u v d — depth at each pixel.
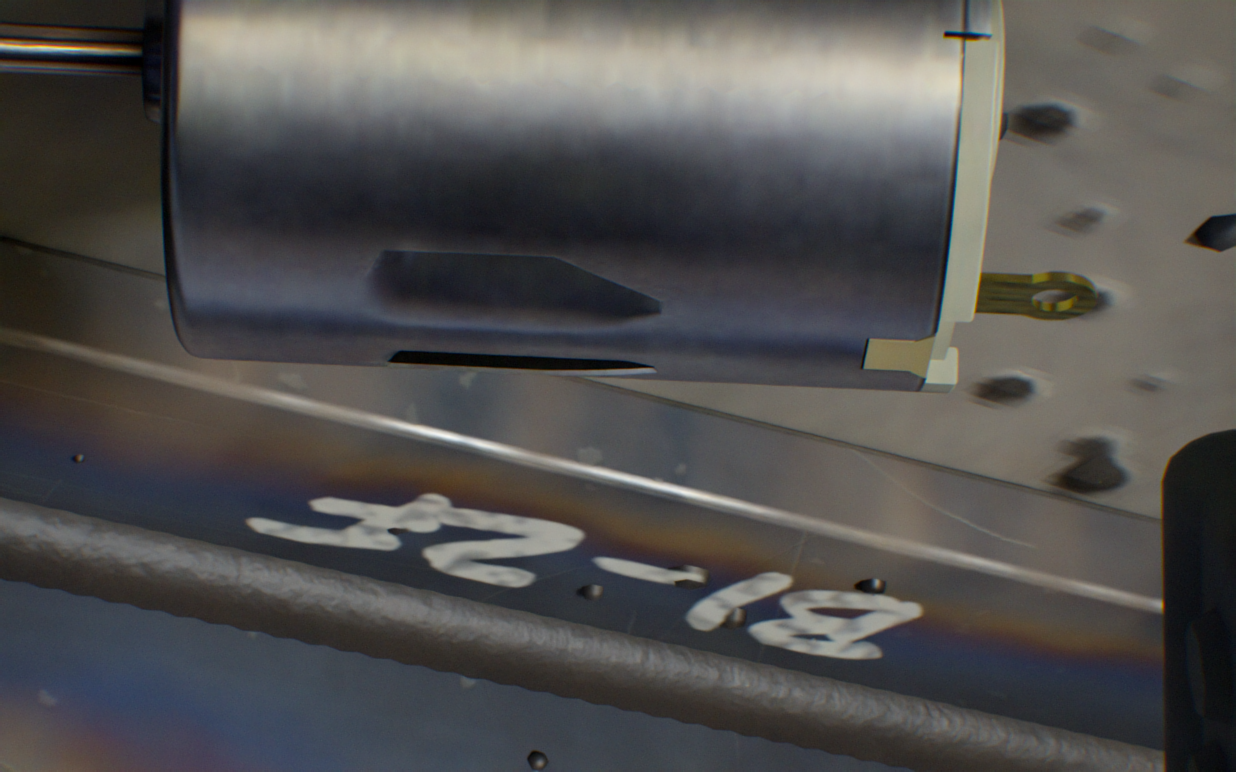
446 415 0.195
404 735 0.212
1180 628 0.100
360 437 0.194
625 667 0.217
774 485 0.202
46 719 0.203
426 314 0.142
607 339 0.143
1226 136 0.174
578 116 0.136
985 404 0.201
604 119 0.136
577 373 0.147
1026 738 0.226
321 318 0.142
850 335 0.142
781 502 0.202
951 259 0.138
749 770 0.221
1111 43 0.167
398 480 0.199
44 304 0.187
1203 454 0.099
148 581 0.207
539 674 0.216
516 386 0.197
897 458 0.206
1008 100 0.172
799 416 0.203
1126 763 0.229
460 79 0.136
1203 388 0.198
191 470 0.199
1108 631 0.213
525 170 0.137
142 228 0.187
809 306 0.140
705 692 0.219
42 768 0.202
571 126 0.137
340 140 0.137
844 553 0.205
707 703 0.219
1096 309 0.190
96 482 0.201
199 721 0.207
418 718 0.213
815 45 0.136
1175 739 0.102
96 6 0.168
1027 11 0.165
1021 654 0.217
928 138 0.136
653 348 0.143
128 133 0.179
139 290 0.190
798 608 0.211
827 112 0.136
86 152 0.180
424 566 0.209
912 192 0.137
